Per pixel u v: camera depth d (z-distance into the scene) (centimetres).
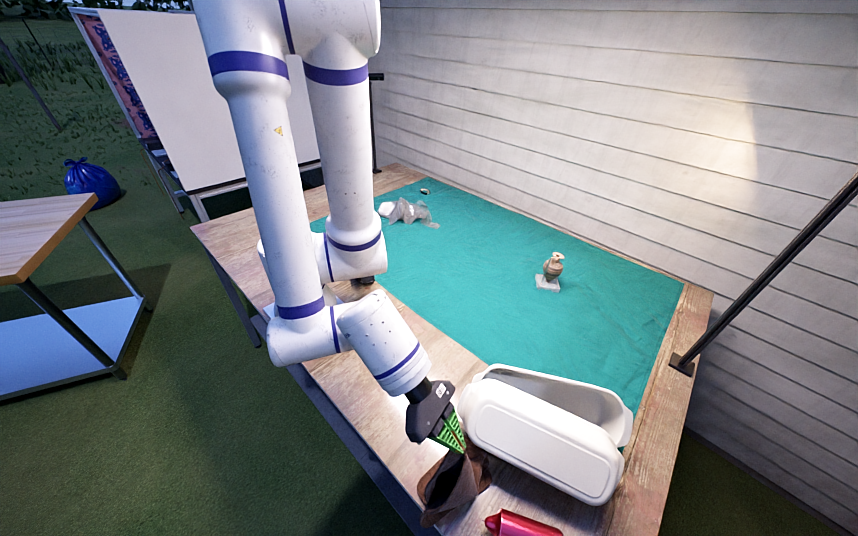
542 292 116.2
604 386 86.8
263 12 43.7
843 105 88.3
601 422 75.5
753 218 112.0
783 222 106.4
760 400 134.2
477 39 156.6
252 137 47.8
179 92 176.7
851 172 92.5
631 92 121.6
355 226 80.2
